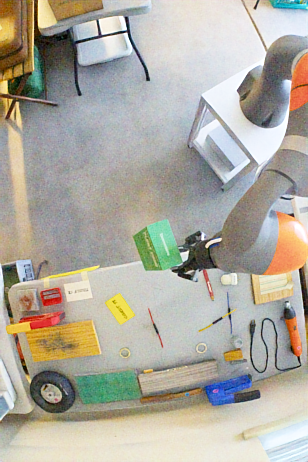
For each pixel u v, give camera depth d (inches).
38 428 35.61
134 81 69.37
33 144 68.84
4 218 68.02
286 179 16.70
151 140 68.54
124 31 49.29
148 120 68.80
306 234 17.56
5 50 43.66
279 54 27.43
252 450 24.77
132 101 69.09
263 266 17.64
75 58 54.15
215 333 37.66
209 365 36.28
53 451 29.65
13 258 67.54
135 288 38.05
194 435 30.35
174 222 67.59
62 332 37.10
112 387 36.65
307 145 16.51
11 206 68.15
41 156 68.65
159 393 37.31
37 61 64.31
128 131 68.71
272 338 37.52
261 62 43.33
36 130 69.01
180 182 68.00
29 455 28.54
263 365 37.34
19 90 57.94
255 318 37.70
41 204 68.08
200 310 37.83
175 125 68.68
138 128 68.72
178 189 67.93
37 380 35.35
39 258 67.48
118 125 68.81
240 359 37.44
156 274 38.11
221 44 69.81
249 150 42.57
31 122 69.15
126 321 37.85
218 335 37.64
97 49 63.78
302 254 17.04
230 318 37.36
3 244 67.72
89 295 38.00
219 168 62.15
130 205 67.86
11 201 68.20
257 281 37.23
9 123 69.23
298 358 35.63
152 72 69.46
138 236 32.11
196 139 62.50
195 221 67.56
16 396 36.80
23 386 37.56
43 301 37.47
